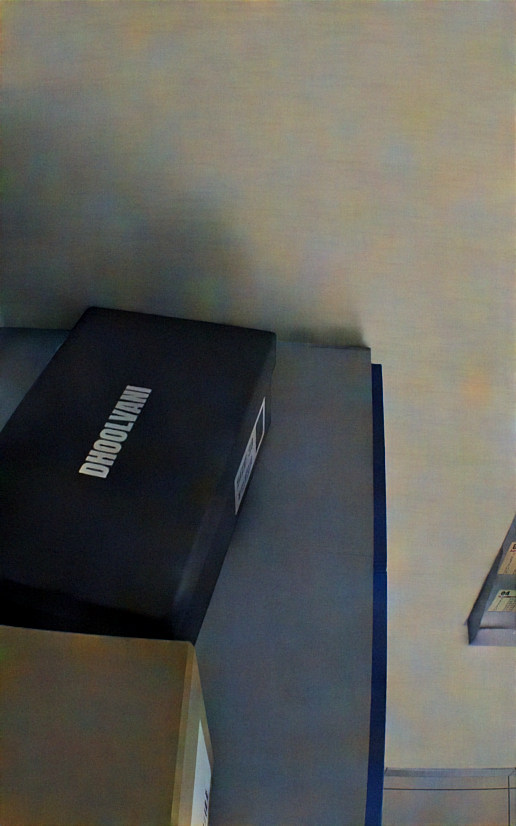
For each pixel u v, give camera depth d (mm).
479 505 1067
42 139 717
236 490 611
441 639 1386
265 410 690
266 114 675
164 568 469
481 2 552
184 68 646
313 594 588
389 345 869
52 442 556
